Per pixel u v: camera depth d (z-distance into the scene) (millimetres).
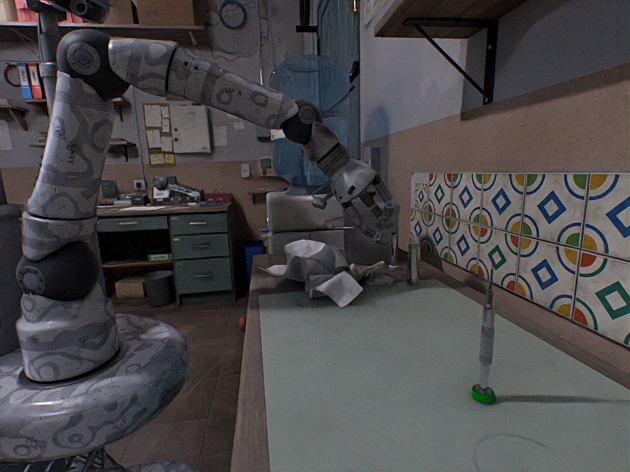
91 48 449
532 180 514
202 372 1718
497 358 386
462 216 701
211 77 500
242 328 703
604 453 256
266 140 2958
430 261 867
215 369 1740
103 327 561
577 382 339
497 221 596
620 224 390
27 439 470
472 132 666
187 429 1336
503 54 571
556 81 473
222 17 2720
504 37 567
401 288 620
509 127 567
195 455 1211
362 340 437
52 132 476
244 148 2945
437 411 306
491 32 591
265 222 3088
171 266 3045
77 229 527
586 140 434
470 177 666
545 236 496
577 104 444
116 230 2395
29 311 508
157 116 2794
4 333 624
